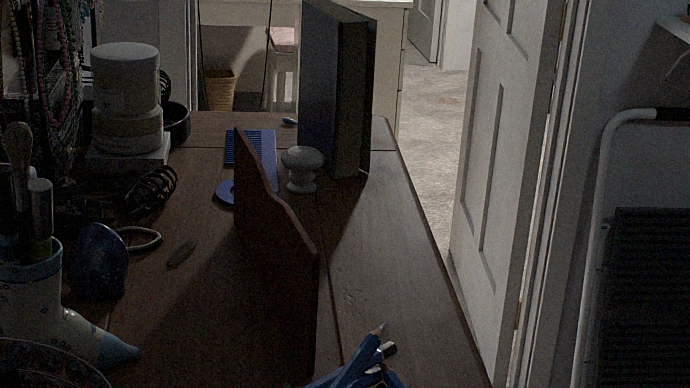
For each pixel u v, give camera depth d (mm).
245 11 3588
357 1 3599
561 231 2258
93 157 993
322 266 861
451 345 752
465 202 3167
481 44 2915
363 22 982
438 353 740
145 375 693
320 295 813
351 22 976
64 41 814
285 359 721
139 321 759
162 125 1025
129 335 740
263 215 796
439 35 5466
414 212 978
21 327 652
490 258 2746
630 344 2311
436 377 711
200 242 891
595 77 2100
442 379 709
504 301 2494
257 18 3603
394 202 999
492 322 2627
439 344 752
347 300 807
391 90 3775
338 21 980
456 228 3242
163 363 708
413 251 898
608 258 2318
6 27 903
